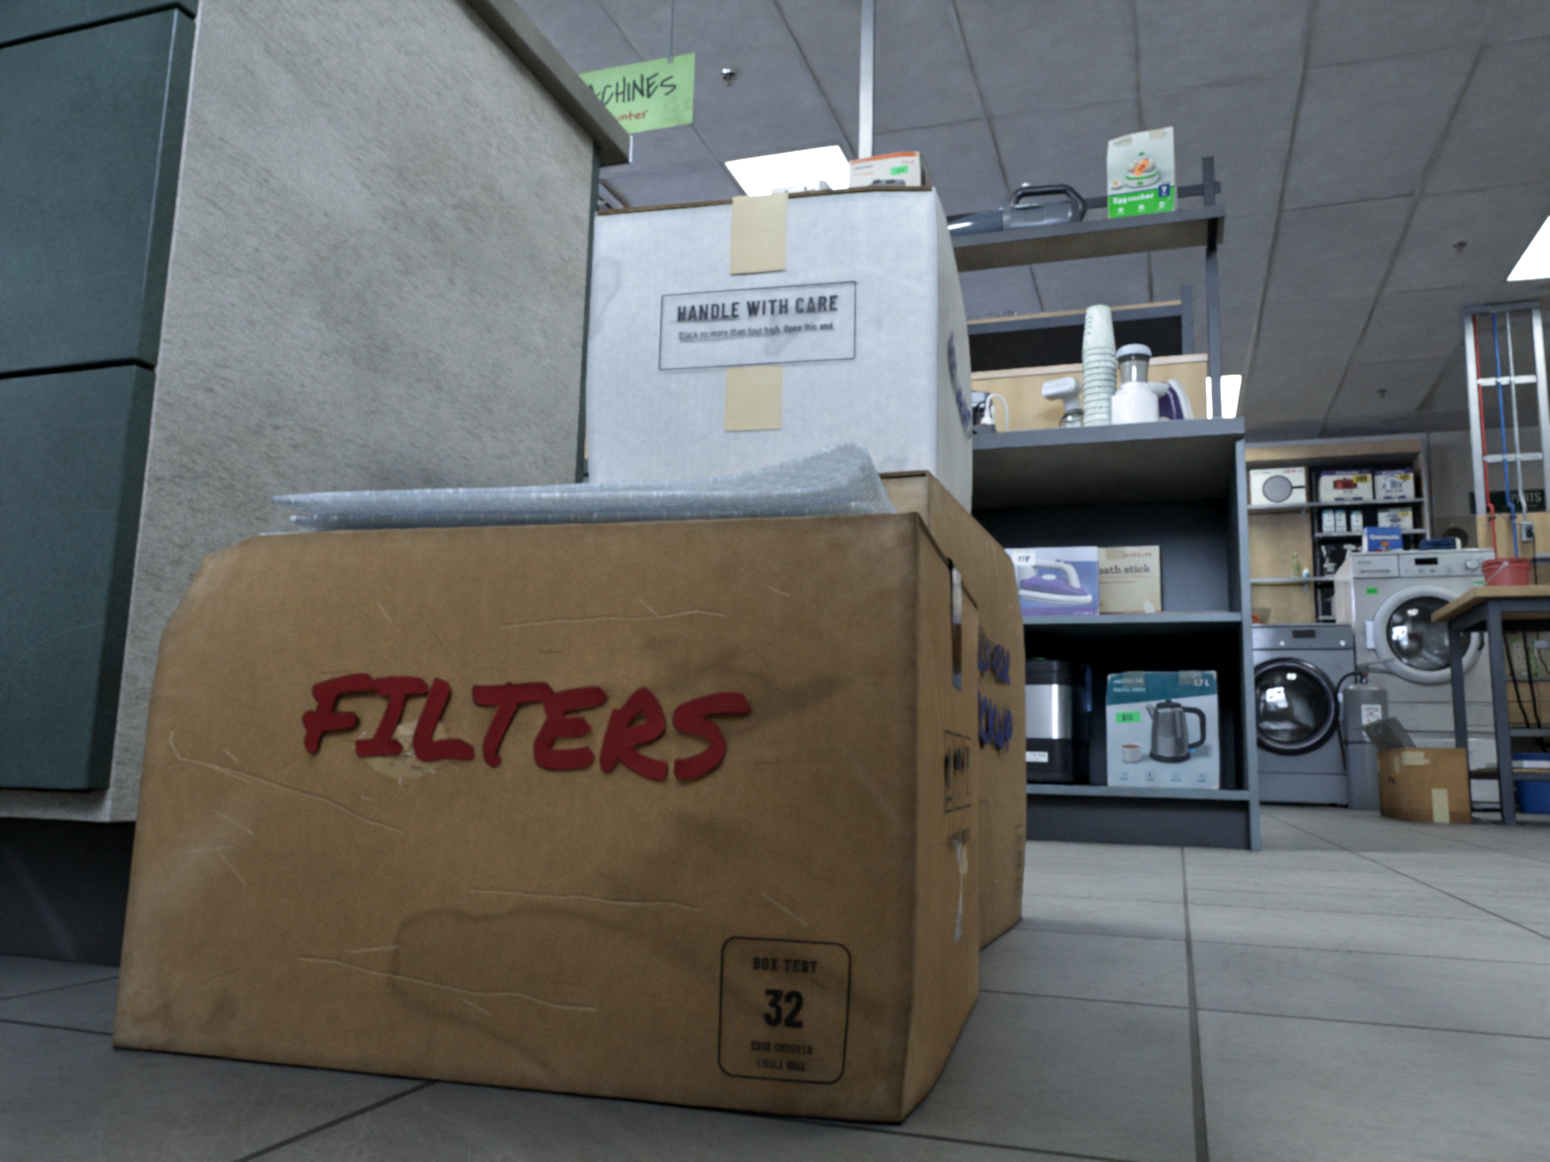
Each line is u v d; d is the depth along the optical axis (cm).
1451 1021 72.9
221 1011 56.8
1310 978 87.2
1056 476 288.9
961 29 435.4
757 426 95.5
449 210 112.4
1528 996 82.1
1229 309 689.2
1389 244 601.0
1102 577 289.7
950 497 91.0
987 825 101.1
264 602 60.0
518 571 56.7
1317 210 567.2
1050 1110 51.5
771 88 476.3
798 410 95.0
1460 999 80.3
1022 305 692.0
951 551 90.5
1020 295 677.5
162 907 58.7
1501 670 430.1
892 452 92.6
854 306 95.0
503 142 122.0
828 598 52.7
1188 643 291.7
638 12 430.1
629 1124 48.0
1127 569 287.8
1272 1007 75.9
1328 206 562.2
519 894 54.0
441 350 110.5
